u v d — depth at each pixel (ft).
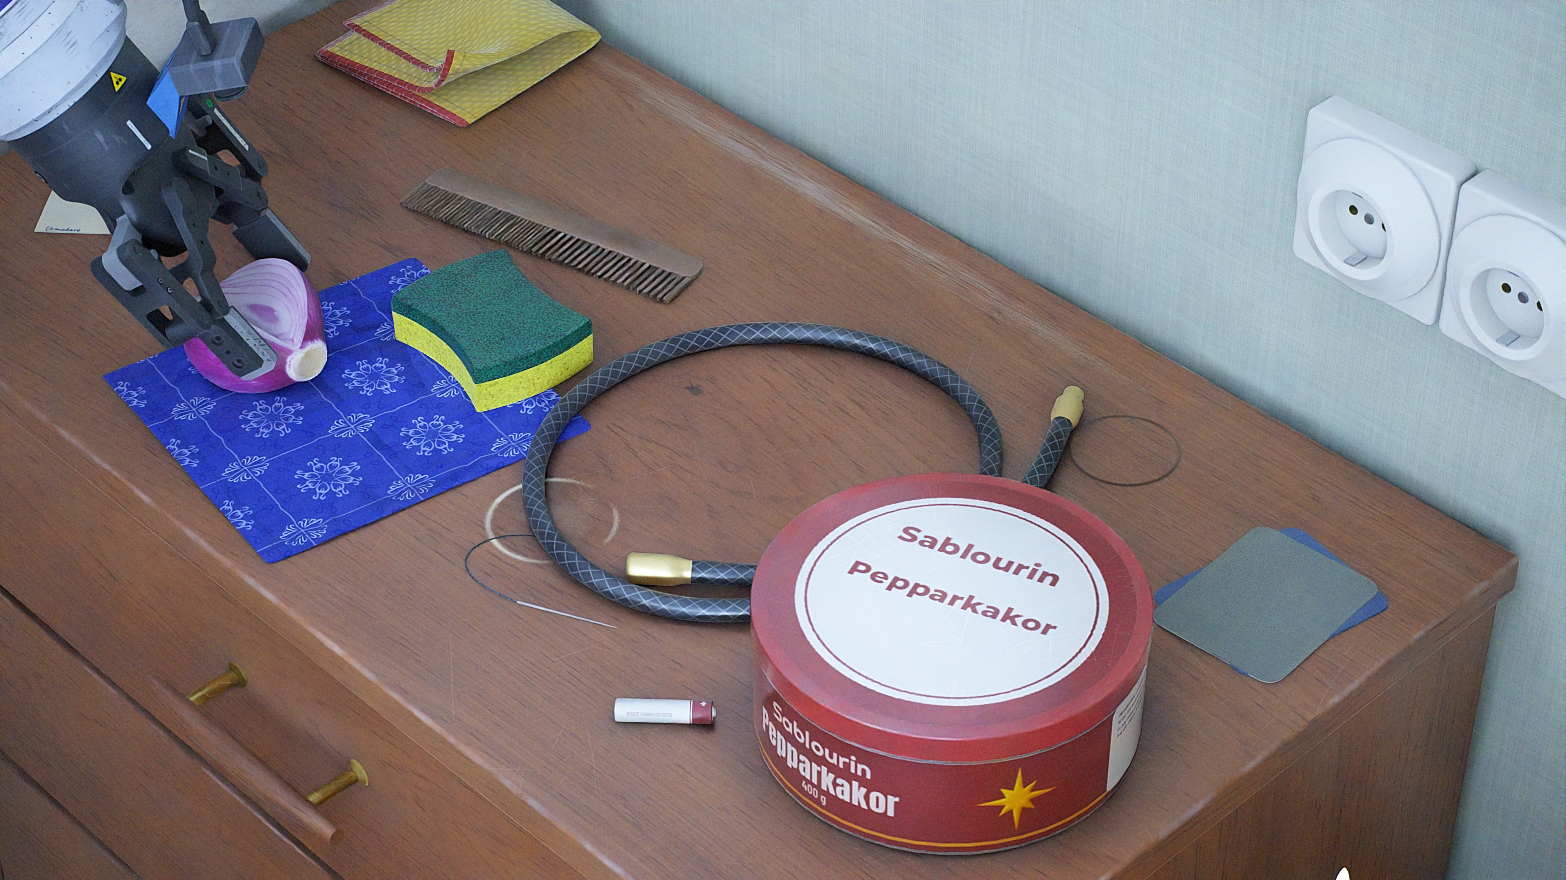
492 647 4.636
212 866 5.521
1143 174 5.118
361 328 5.257
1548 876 5.148
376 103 5.817
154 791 5.568
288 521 4.859
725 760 4.447
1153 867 4.352
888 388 5.127
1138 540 4.823
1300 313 4.991
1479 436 4.818
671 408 5.087
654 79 5.879
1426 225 4.601
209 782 5.352
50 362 5.191
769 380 5.145
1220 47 4.857
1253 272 5.029
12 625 5.729
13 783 6.127
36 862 6.240
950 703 4.195
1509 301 4.566
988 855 4.299
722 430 5.042
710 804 4.378
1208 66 4.895
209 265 4.846
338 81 5.878
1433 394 4.851
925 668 4.250
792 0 5.596
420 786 4.723
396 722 4.589
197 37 4.647
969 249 5.438
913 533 4.473
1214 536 4.830
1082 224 5.286
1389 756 4.827
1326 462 4.972
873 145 5.610
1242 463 4.971
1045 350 5.208
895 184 5.614
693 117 5.775
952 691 4.214
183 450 4.998
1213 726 4.498
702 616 4.657
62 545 5.366
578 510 4.884
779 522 4.860
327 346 5.218
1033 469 4.901
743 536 4.834
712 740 4.479
